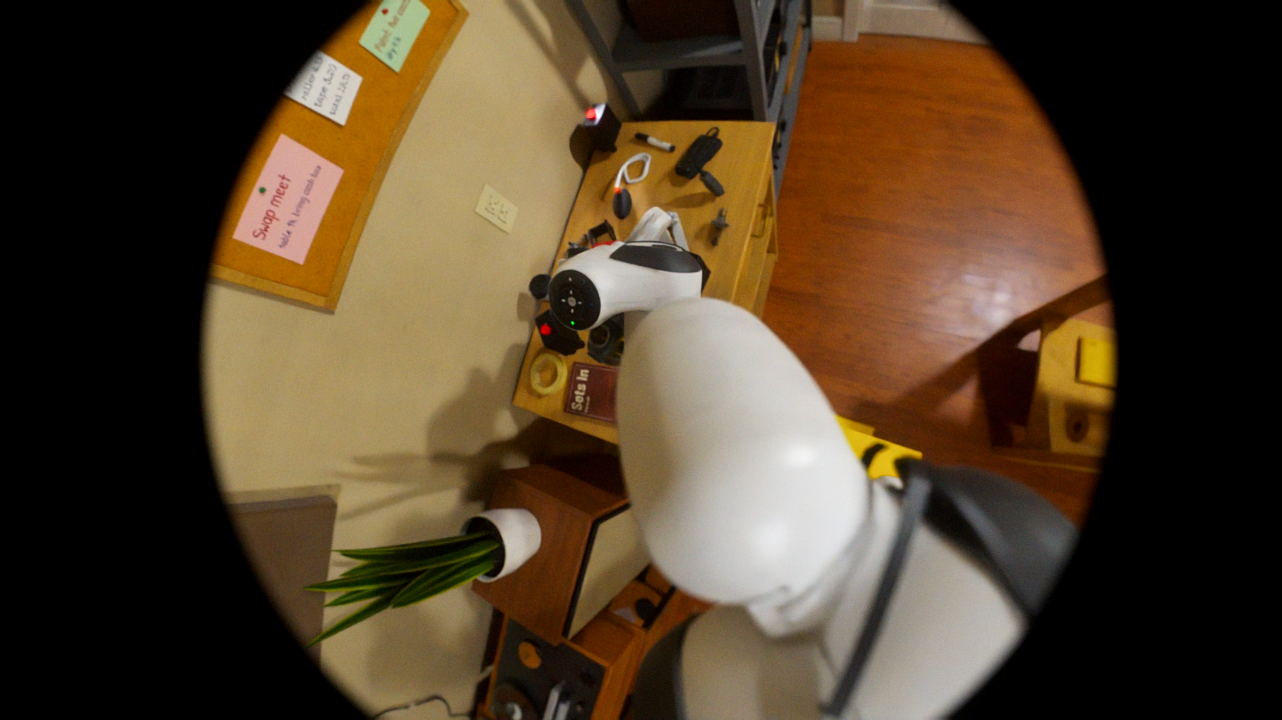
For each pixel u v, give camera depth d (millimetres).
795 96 1545
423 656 814
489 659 1093
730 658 126
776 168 1460
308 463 518
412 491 732
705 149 849
